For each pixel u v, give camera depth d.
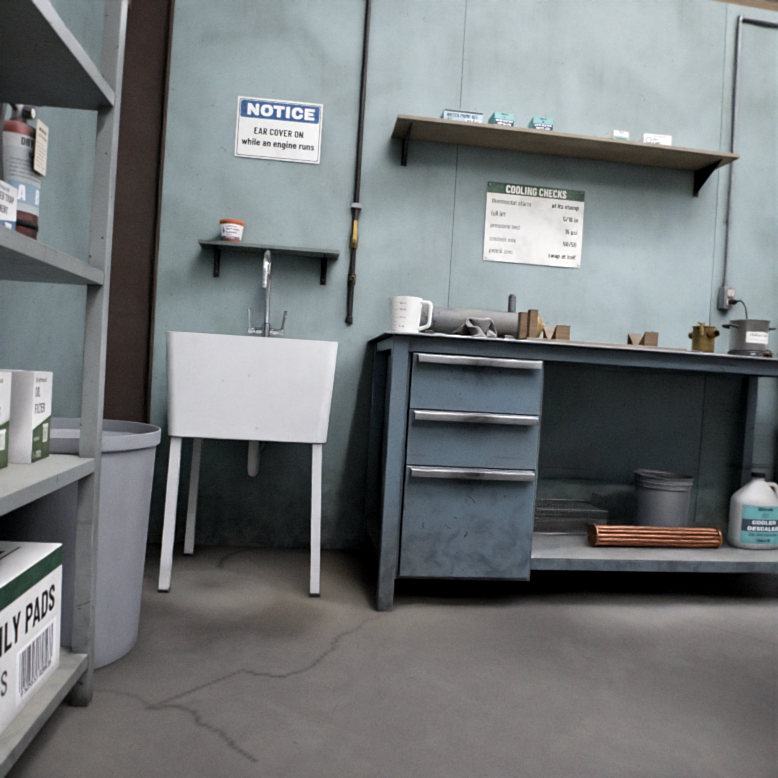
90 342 1.333
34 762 1.154
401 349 2.007
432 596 2.197
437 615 2.025
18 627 1.093
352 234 2.648
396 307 2.232
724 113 2.836
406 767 1.222
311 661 1.651
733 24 2.827
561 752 1.300
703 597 2.336
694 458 2.873
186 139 2.574
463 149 2.705
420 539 2.044
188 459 2.619
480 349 2.046
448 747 1.298
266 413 2.069
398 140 2.673
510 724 1.399
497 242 2.730
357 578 2.341
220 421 2.055
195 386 2.036
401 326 2.228
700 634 1.976
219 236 2.603
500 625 1.971
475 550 2.066
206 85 2.576
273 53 2.602
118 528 1.531
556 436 2.795
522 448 2.073
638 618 2.091
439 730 1.360
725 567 2.192
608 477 2.829
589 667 1.706
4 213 1.113
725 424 2.885
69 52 1.086
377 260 2.680
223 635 1.774
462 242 2.718
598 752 1.306
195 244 2.593
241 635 1.782
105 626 1.529
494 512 2.069
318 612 1.990
